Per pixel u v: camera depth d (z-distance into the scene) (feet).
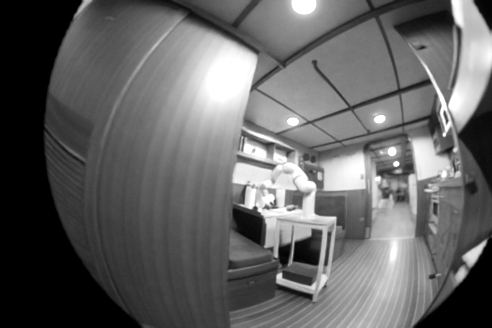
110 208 0.686
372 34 2.416
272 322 1.105
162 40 1.556
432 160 4.744
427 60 1.382
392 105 4.737
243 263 2.107
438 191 2.669
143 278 0.544
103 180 0.721
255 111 6.290
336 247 4.528
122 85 1.020
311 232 4.858
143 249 0.807
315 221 3.003
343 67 3.599
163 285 0.696
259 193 5.524
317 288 1.987
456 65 0.616
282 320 1.181
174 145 1.564
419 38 1.482
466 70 0.375
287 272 2.688
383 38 2.402
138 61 1.191
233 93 2.423
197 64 2.010
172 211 1.309
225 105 2.260
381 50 2.740
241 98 2.523
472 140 0.628
